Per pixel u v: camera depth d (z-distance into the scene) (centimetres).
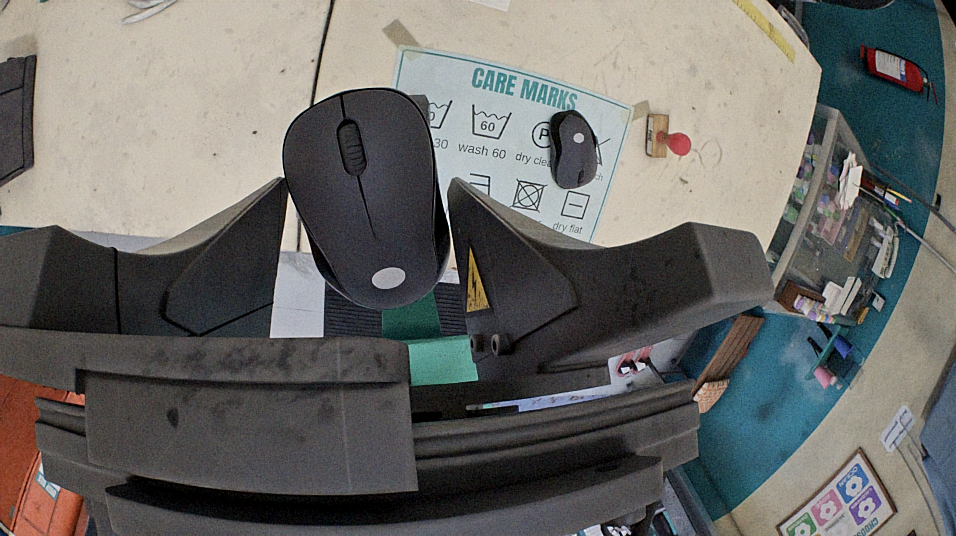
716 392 165.5
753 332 154.3
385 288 14.2
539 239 8.0
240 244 8.4
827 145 42.2
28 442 47.0
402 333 61.5
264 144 35.6
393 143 12.0
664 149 41.5
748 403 154.7
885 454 58.2
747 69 37.1
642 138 42.3
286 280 142.5
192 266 5.7
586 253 6.1
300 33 29.8
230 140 34.3
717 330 187.9
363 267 13.3
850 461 77.7
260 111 33.5
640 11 32.5
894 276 71.1
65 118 24.1
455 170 41.4
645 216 48.9
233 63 29.6
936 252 43.3
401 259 13.5
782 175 48.6
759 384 149.9
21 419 50.2
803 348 124.7
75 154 27.6
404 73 34.4
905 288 64.0
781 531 102.3
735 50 35.3
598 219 47.8
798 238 52.6
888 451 57.0
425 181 13.0
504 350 9.5
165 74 27.5
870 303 85.5
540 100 38.1
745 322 147.1
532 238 8.1
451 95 36.6
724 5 31.2
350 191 12.0
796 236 53.1
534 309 8.0
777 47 34.5
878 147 72.6
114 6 19.1
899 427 54.7
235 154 35.3
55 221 30.8
